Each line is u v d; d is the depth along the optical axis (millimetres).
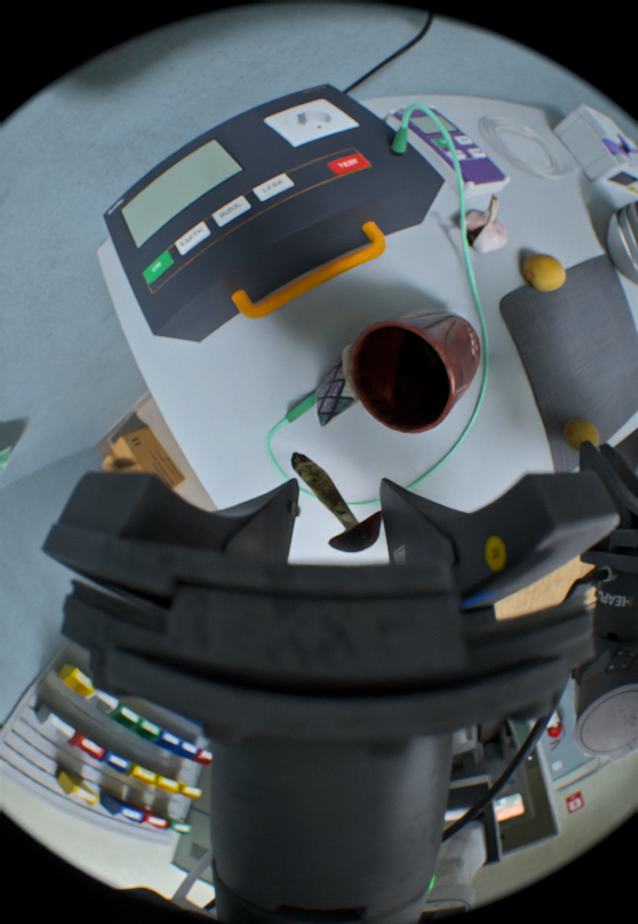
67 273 215
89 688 476
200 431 303
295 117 96
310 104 84
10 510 580
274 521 99
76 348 410
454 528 55
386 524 127
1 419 336
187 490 1322
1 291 124
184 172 121
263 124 98
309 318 251
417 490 305
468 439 279
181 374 281
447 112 102
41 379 384
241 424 296
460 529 52
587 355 216
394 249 215
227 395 286
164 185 125
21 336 232
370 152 111
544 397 247
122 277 236
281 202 138
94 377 591
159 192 128
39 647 458
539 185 133
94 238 196
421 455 291
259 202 138
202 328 232
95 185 111
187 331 218
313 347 261
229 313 236
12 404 343
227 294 195
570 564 349
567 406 245
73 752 264
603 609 97
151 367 280
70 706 413
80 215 139
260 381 278
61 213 111
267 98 94
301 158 118
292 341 261
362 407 279
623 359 201
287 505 120
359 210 144
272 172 125
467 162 129
